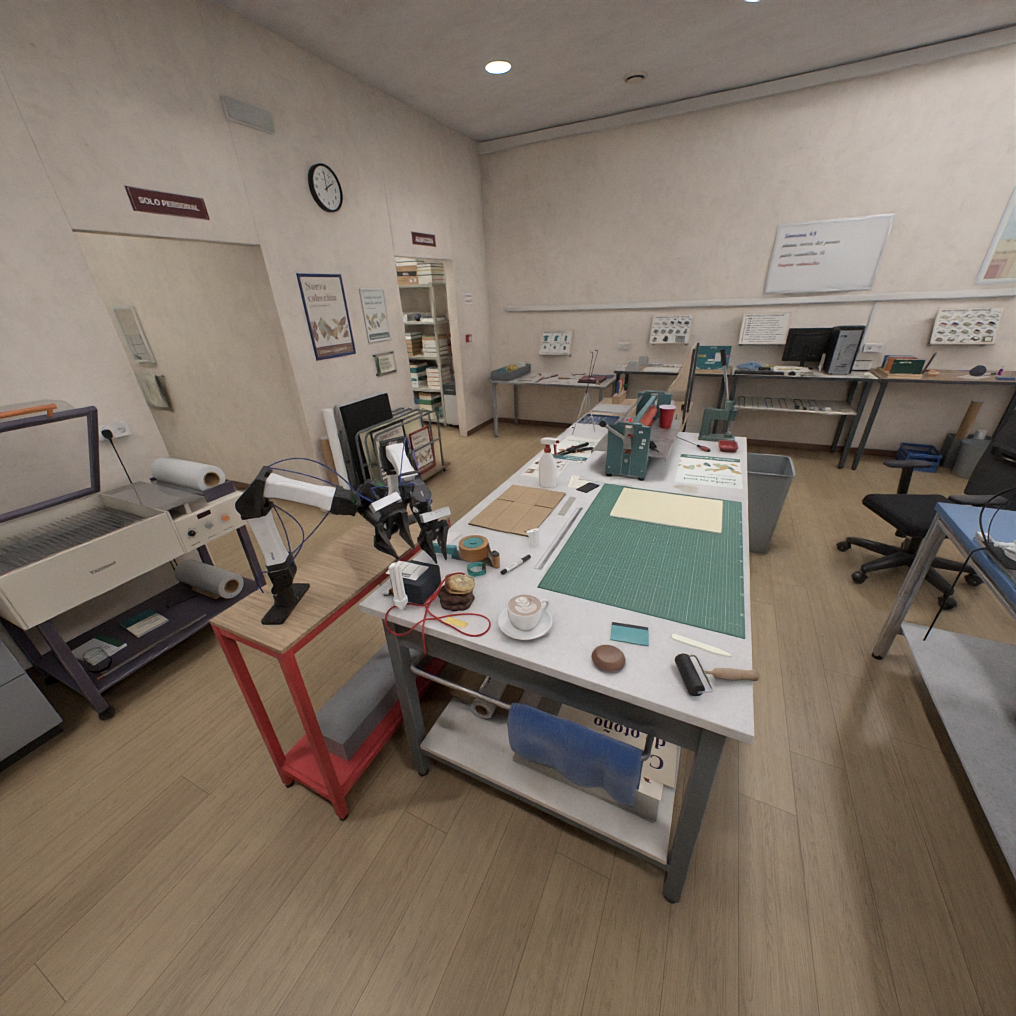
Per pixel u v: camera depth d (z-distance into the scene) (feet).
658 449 7.092
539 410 20.383
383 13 8.936
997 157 11.688
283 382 11.967
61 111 6.875
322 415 12.200
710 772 3.502
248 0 8.440
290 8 8.697
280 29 9.346
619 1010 3.907
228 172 9.083
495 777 5.039
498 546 5.354
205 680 7.457
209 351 12.751
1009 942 4.238
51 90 6.753
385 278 13.491
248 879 4.884
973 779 4.819
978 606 8.380
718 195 14.368
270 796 5.675
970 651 6.416
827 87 12.412
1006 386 13.416
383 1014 3.942
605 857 4.924
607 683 3.441
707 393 16.997
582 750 3.553
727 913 4.464
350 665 7.618
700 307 15.891
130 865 5.065
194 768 6.063
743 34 10.308
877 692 6.737
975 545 5.178
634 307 16.700
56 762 6.246
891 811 5.256
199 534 7.439
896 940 4.261
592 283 17.096
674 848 4.118
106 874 4.999
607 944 4.287
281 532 12.096
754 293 15.046
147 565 6.817
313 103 10.500
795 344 14.724
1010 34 10.742
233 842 5.220
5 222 6.544
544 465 6.745
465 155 16.078
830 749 5.954
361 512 4.337
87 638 7.685
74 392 7.505
